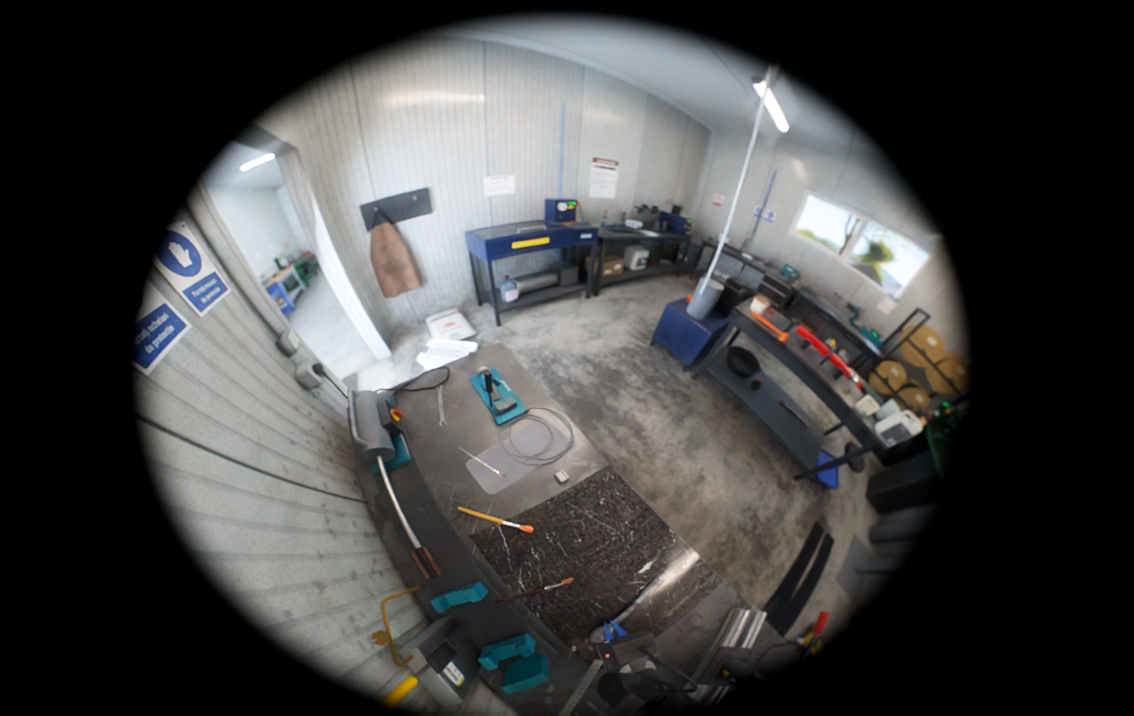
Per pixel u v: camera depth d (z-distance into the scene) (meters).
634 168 1.979
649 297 2.884
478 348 2.150
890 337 1.122
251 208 1.559
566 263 2.569
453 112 0.797
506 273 2.538
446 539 0.442
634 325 2.441
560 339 2.248
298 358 0.502
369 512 0.482
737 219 2.487
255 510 0.143
